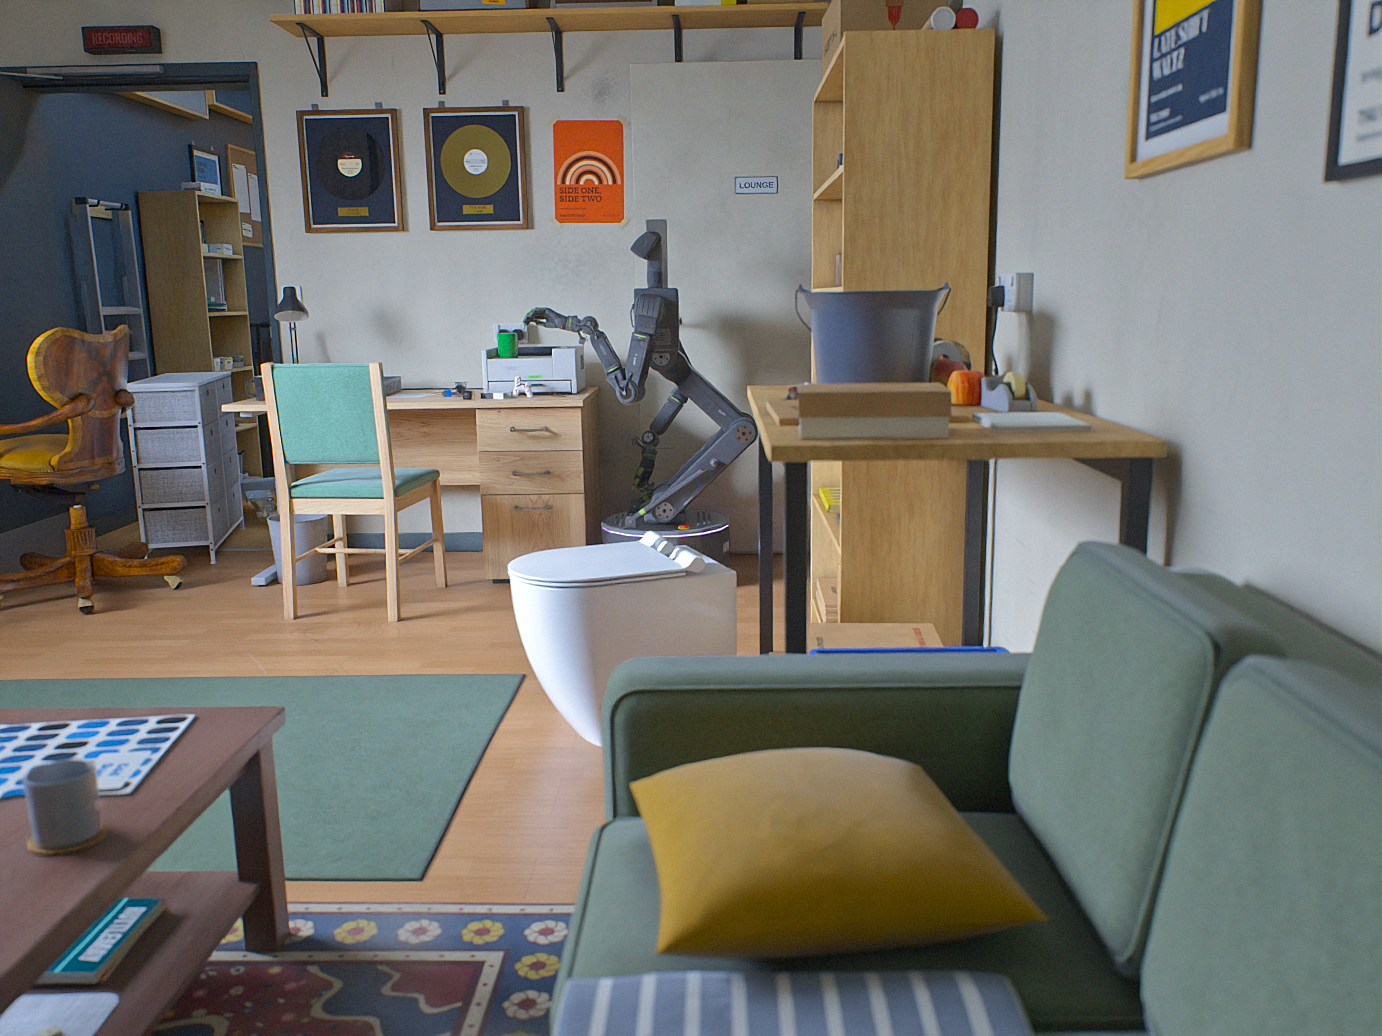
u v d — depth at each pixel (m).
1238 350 1.528
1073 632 1.340
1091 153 2.111
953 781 1.593
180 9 4.786
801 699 1.585
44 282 4.978
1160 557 1.806
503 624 4.019
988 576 2.957
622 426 5.084
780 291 4.805
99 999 1.647
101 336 4.291
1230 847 0.915
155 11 4.789
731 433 4.365
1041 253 2.441
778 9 4.464
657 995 1.124
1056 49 2.317
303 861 2.327
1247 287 1.500
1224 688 1.038
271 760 1.985
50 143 5.315
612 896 1.367
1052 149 2.353
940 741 1.583
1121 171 1.957
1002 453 1.726
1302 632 1.218
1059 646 1.376
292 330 4.923
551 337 5.015
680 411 4.907
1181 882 0.987
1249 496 1.502
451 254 4.956
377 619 4.109
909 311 2.332
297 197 4.922
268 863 1.973
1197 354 1.658
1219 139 1.523
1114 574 1.342
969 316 2.856
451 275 4.973
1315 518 1.337
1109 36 2.007
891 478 2.937
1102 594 1.315
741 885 1.177
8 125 4.738
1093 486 2.123
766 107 4.667
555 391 4.559
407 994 1.874
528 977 1.915
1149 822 1.118
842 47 2.828
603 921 1.311
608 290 4.973
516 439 4.438
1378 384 1.206
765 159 4.705
